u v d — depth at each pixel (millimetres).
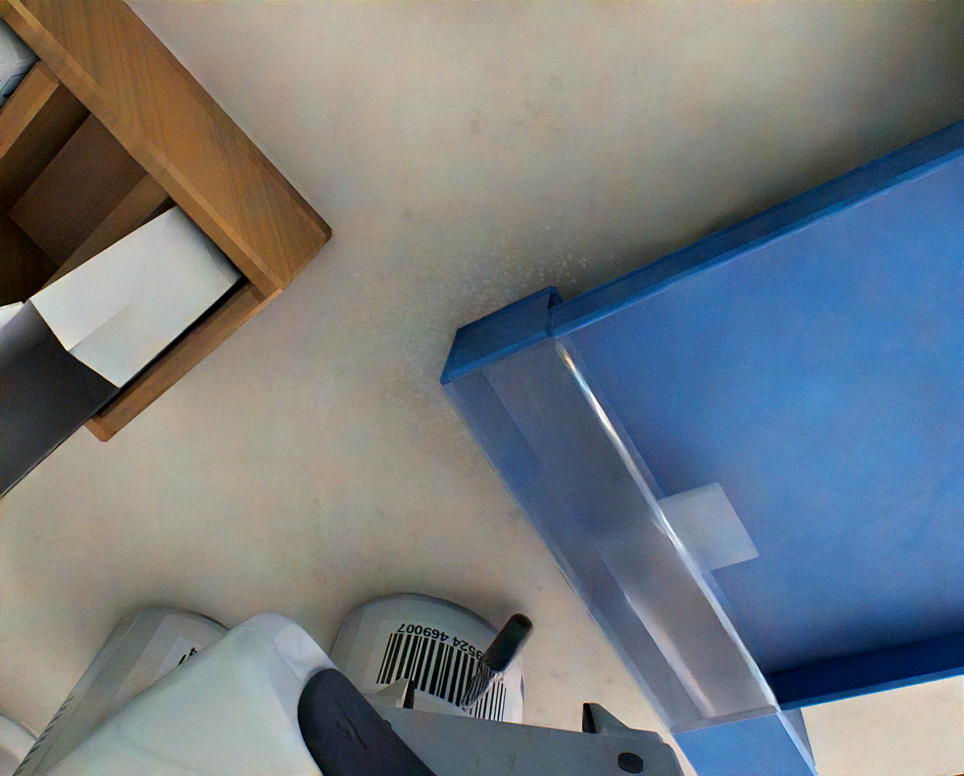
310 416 285
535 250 240
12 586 365
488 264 246
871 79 201
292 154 246
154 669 313
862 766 289
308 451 292
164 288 195
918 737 278
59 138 241
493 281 247
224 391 290
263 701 95
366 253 254
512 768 182
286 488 302
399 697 232
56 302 165
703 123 214
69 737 288
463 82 225
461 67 224
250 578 326
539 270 242
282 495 304
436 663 276
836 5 196
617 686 302
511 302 249
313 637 331
